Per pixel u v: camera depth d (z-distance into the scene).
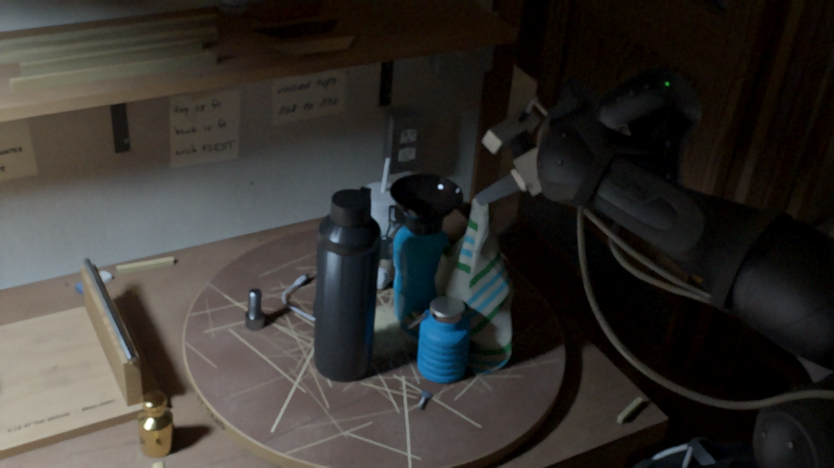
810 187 2.570
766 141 2.520
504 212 3.637
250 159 1.735
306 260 1.707
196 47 1.401
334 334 1.411
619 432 1.451
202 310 1.570
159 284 1.658
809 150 2.529
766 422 0.832
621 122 1.139
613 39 2.936
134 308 1.601
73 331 1.516
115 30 1.420
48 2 1.426
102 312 1.430
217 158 1.700
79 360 1.463
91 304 1.489
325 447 1.349
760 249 0.904
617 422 1.468
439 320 1.428
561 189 1.068
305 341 1.533
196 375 1.445
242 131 1.698
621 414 1.465
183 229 1.743
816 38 2.327
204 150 1.679
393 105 1.827
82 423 1.359
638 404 1.490
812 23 2.322
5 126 1.489
